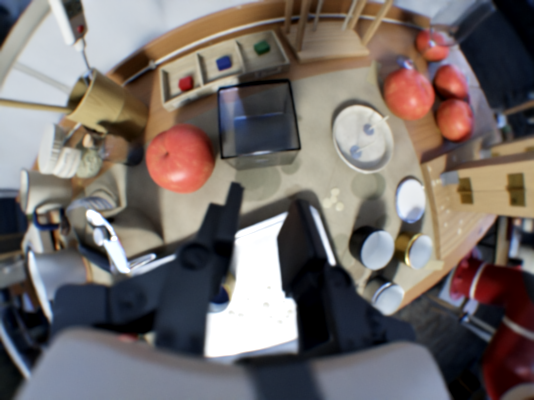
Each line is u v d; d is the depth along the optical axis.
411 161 0.235
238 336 0.235
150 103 0.230
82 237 0.217
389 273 0.237
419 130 0.234
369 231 0.203
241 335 0.235
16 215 0.994
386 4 0.117
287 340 0.236
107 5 0.088
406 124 0.234
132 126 0.204
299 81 0.232
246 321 0.235
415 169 0.235
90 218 0.148
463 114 0.163
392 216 0.235
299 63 0.231
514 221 0.096
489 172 0.124
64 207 0.213
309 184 0.234
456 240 0.220
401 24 0.232
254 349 0.236
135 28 0.174
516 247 0.275
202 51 0.210
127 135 0.210
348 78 0.232
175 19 0.203
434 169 0.217
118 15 0.122
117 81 0.207
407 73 0.163
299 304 0.062
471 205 0.170
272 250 0.234
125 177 0.231
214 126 0.232
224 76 0.226
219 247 0.051
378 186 0.235
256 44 0.211
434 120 0.234
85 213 0.226
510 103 0.891
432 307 1.034
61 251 0.183
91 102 0.117
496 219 0.381
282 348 0.231
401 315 1.053
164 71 0.217
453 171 0.195
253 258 0.234
